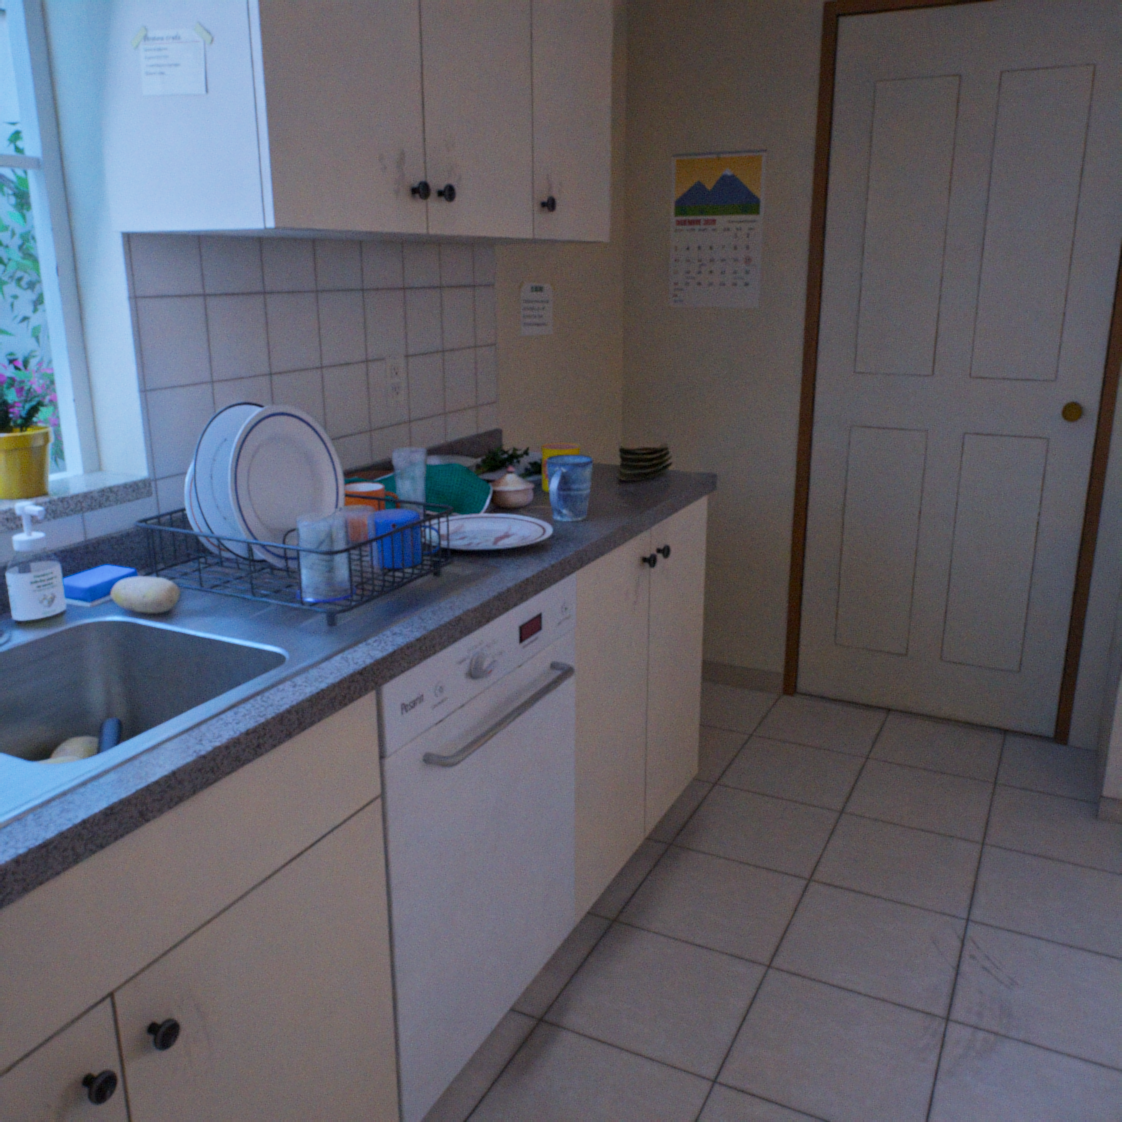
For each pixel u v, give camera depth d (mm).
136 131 1548
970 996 2049
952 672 3241
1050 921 2282
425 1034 1591
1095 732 3074
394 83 1683
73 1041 993
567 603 1862
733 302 3241
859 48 2933
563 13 2155
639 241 3338
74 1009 989
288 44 1460
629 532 2050
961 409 3043
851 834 2633
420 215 1789
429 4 1741
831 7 2916
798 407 3237
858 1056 1895
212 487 1572
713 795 2829
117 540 1675
